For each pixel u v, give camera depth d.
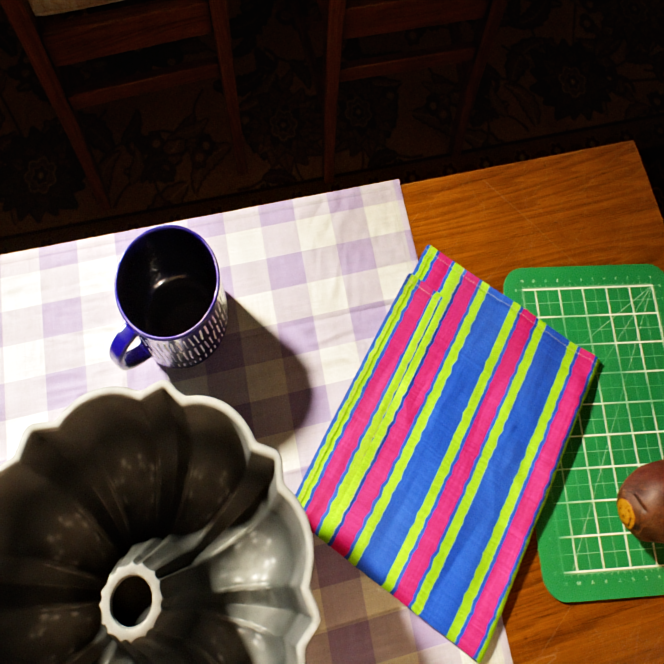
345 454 0.533
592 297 0.594
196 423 0.470
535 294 0.591
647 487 0.493
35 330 0.548
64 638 0.473
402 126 1.547
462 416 0.548
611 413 0.562
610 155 0.645
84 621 0.476
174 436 0.508
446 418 0.546
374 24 1.160
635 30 1.688
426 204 0.613
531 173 0.631
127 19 1.073
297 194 1.471
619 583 0.520
